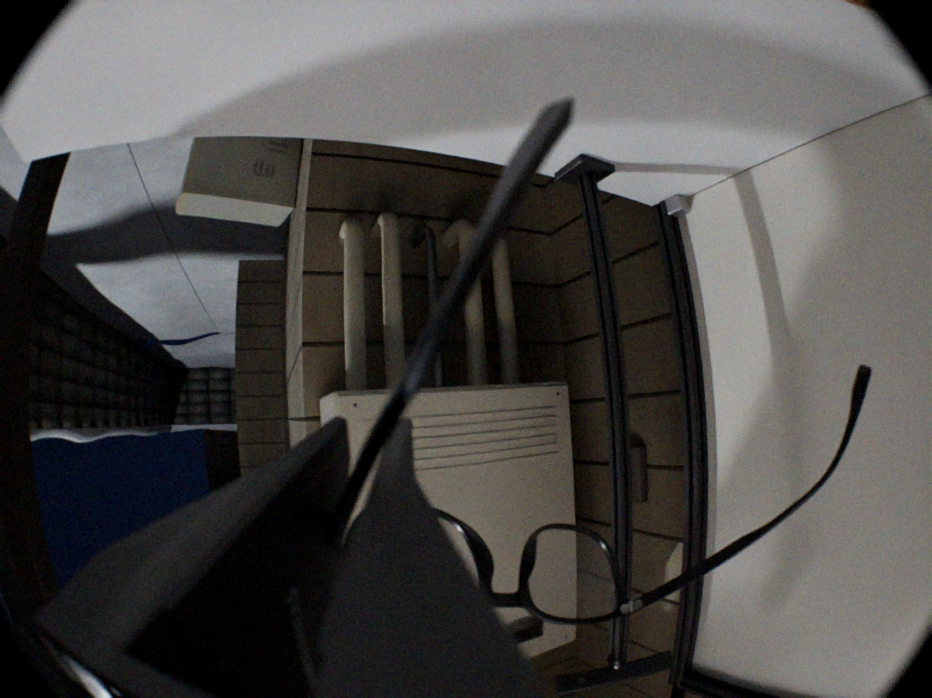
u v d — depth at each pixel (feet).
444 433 2.499
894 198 0.938
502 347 3.199
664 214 2.052
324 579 0.270
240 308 9.050
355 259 2.773
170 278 9.255
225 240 7.933
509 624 2.500
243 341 9.005
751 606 1.555
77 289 7.817
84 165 3.768
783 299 1.548
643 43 0.952
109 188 4.660
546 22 0.907
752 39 0.808
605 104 1.289
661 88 1.161
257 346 9.136
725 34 0.826
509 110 1.341
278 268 9.536
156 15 0.581
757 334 1.689
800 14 0.610
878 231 1.051
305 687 0.211
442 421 2.503
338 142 3.251
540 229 3.995
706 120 1.307
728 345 1.844
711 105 1.206
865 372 0.328
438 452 2.468
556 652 3.497
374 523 0.193
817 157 1.260
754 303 1.696
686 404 1.985
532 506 2.681
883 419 1.076
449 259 3.547
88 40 0.511
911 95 0.639
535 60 1.076
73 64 0.557
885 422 1.066
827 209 1.273
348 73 1.069
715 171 1.696
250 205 4.557
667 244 2.080
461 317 3.525
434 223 3.532
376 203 3.335
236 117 1.152
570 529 0.639
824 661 1.048
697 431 1.916
